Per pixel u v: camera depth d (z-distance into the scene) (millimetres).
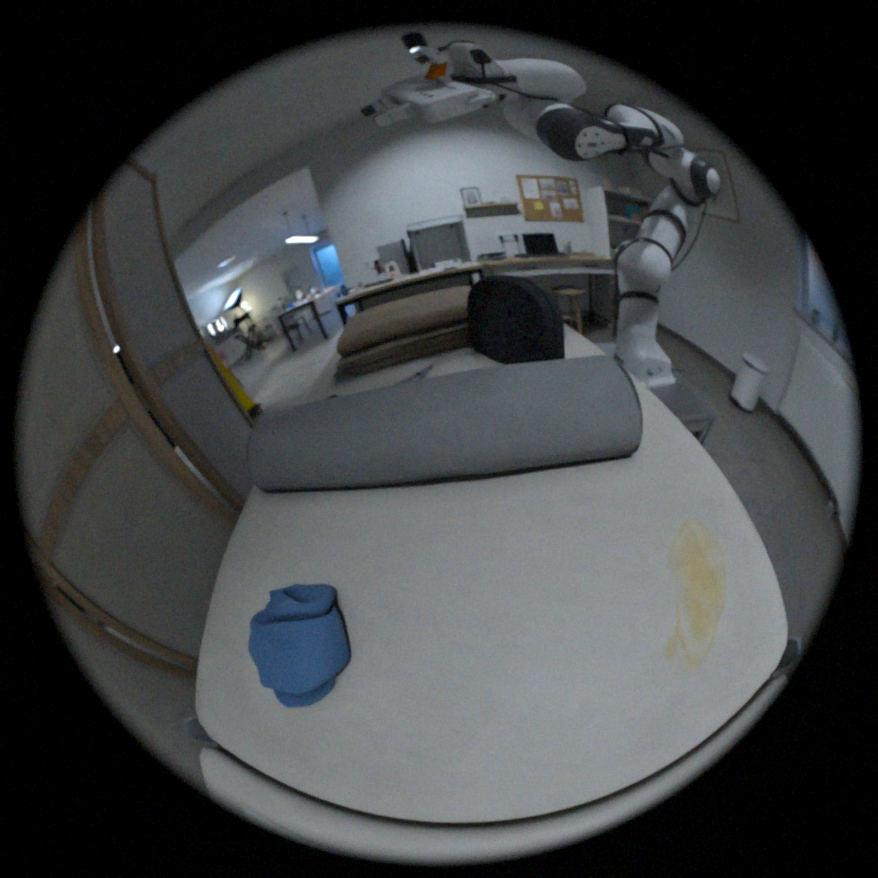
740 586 95
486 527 235
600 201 1299
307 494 316
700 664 73
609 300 1926
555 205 1551
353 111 722
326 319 5884
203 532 374
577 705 100
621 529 193
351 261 1924
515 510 241
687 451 223
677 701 60
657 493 204
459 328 529
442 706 125
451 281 2125
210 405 513
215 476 409
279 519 293
